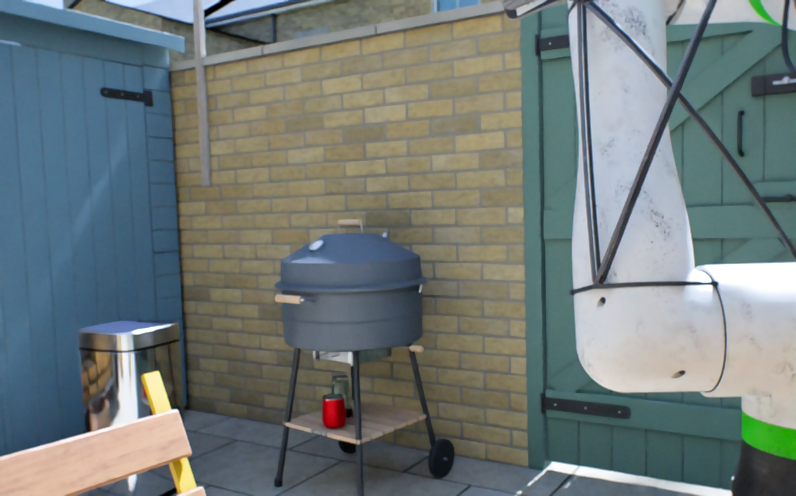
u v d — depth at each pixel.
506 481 2.751
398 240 3.112
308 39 3.240
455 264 2.975
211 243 3.705
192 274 3.794
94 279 3.356
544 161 2.768
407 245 3.091
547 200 2.749
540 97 2.752
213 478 2.872
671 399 2.593
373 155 3.142
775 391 0.709
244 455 3.134
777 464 0.717
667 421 2.582
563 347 2.789
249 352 3.625
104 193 3.395
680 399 2.577
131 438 0.892
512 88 2.784
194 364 3.840
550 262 2.788
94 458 0.849
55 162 3.181
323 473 2.893
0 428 2.989
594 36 0.763
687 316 0.693
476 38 2.847
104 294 3.403
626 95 0.743
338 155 3.239
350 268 2.471
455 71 2.903
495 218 2.865
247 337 3.623
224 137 3.595
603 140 0.747
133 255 3.540
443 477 2.812
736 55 2.371
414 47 2.995
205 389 3.813
